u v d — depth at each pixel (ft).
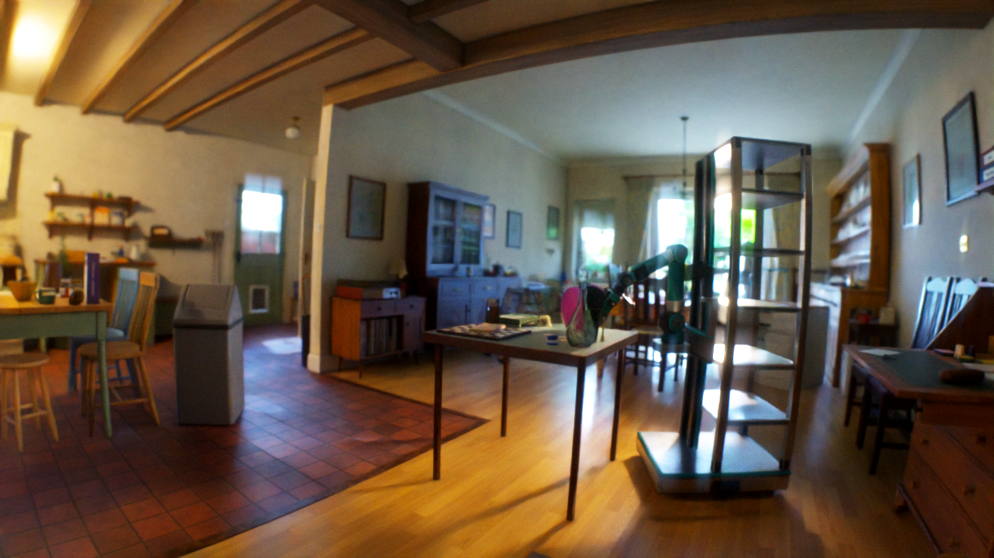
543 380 13.327
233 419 7.953
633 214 24.877
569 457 7.813
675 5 7.517
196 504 5.074
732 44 11.106
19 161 10.805
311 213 17.804
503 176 21.005
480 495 6.314
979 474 3.144
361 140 13.564
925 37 7.827
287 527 4.969
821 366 12.783
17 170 10.780
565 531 5.415
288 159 20.657
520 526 5.516
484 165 19.587
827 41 9.977
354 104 12.505
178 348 7.511
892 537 4.537
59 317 5.716
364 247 13.961
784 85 13.181
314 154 21.660
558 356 5.577
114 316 8.909
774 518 5.461
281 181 20.421
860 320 11.016
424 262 15.065
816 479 6.511
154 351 12.936
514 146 21.756
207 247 17.409
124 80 10.871
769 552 4.684
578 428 5.638
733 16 6.988
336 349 12.702
